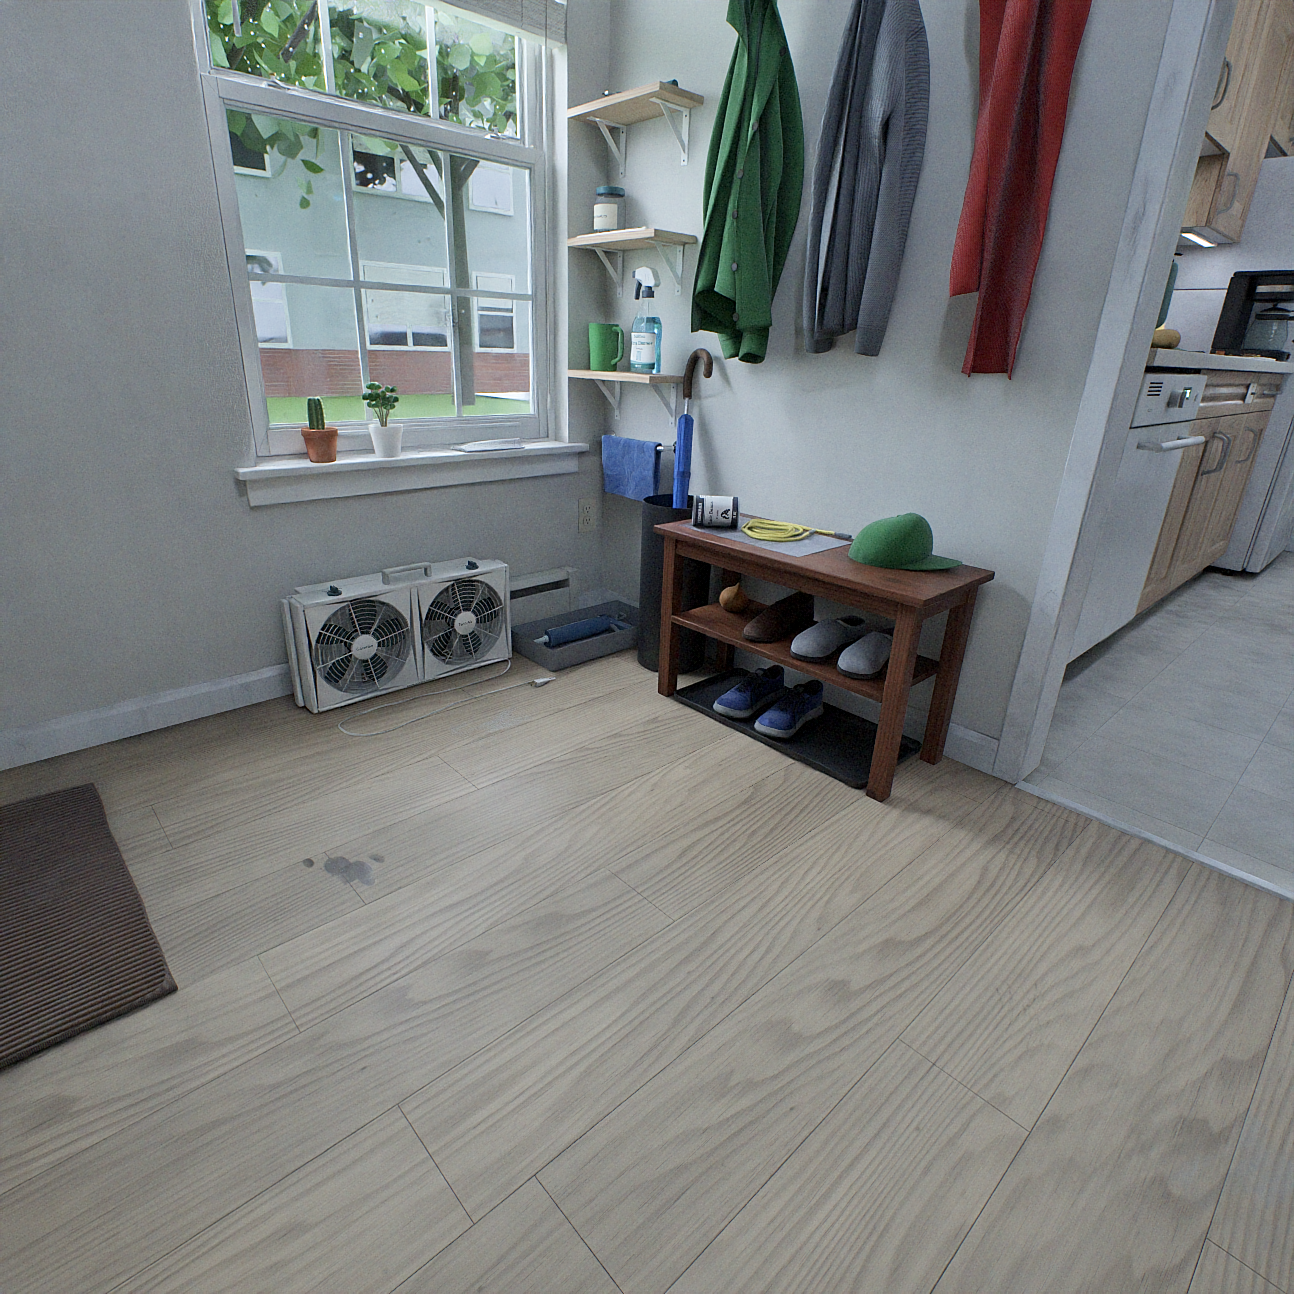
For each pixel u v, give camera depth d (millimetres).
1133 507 1971
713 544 1697
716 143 1647
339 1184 809
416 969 1096
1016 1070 969
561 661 2111
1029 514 1486
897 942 1178
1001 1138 882
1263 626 2693
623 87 1995
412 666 1959
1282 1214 806
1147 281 1257
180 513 1640
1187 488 2405
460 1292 720
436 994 1054
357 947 1130
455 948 1137
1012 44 1210
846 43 1398
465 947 1139
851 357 1692
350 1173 821
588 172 2070
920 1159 856
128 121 1383
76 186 1362
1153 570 2414
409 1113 889
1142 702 2047
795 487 1888
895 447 1664
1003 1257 762
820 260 1550
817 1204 807
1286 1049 1007
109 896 1196
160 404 1555
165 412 1565
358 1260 742
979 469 1539
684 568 2002
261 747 1669
